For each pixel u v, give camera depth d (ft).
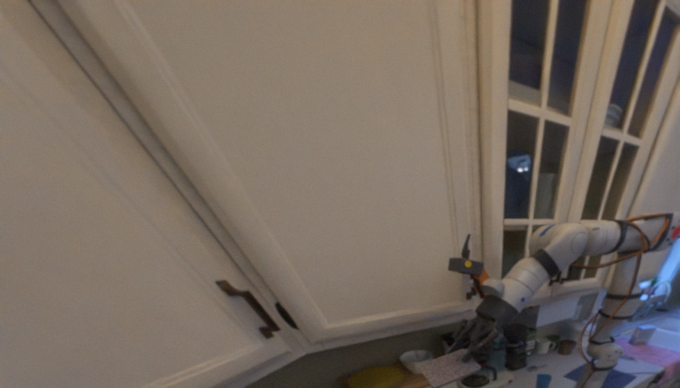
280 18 0.839
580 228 1.235
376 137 1.147
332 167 1.132
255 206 1.081
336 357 2.714
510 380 3.534
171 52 0.778
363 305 1.612
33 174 0.668
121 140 0.828
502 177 1.549
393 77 1.058
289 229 1.188
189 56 0.797
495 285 1.223
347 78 0.994
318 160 1.095
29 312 0.684
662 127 2.012
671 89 1.860
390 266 1.547
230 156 0.963
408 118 1.164
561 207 1.937
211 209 1.047
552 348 4.478
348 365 2.858
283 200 1.115
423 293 1.790
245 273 1.234
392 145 1.194
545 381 3.140
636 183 2.206
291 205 1.139
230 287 1.109
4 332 0.654
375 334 1.837
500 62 1.197
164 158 0.912
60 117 0.685
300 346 1.599
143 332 0.896
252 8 0.803
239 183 1.014
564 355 4.416
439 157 1.325
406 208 1.393
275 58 0.881
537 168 1.643
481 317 1.512
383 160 1.211
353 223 1.307
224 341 1.145
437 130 1.249
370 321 1.687
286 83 0.926
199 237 1.050
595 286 2.922
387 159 1.217
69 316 0.745
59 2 0.661
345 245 1.350
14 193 0.646
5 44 0.605
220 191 0.992
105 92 0.783
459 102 1.210
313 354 2.554
